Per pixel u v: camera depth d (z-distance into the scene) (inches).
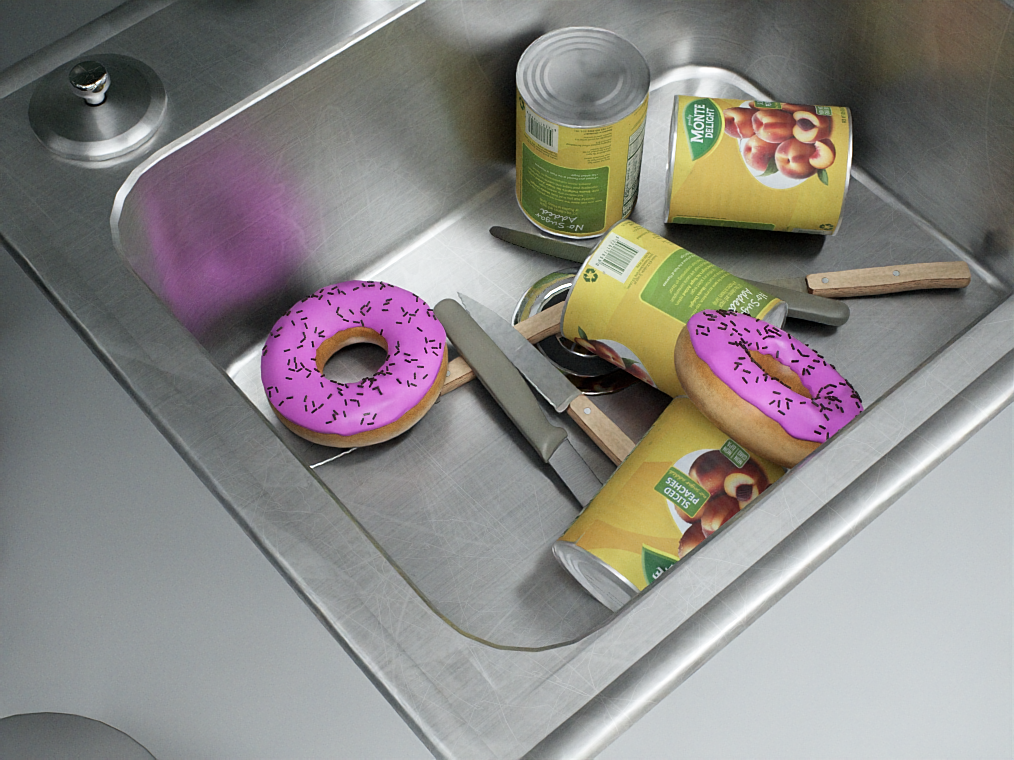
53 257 28.56
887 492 25.89
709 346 29.19
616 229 33.77
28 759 20.16
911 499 25.99
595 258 33.37
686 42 39.45
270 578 25.28
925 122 35.67
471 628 31.98
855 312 36.11
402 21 32.15
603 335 33.55
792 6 37.11
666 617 24.79
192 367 27.33
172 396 26.96
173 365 27.35
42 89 30.47
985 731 23.87
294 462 26.31
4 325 27.93
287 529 25.59
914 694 24.19
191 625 24.85
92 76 29.57
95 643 24.70
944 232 37.08
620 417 34.64
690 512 29.93
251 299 34.60
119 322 27.84
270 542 25.45
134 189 29.78
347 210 34.89
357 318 34.49
